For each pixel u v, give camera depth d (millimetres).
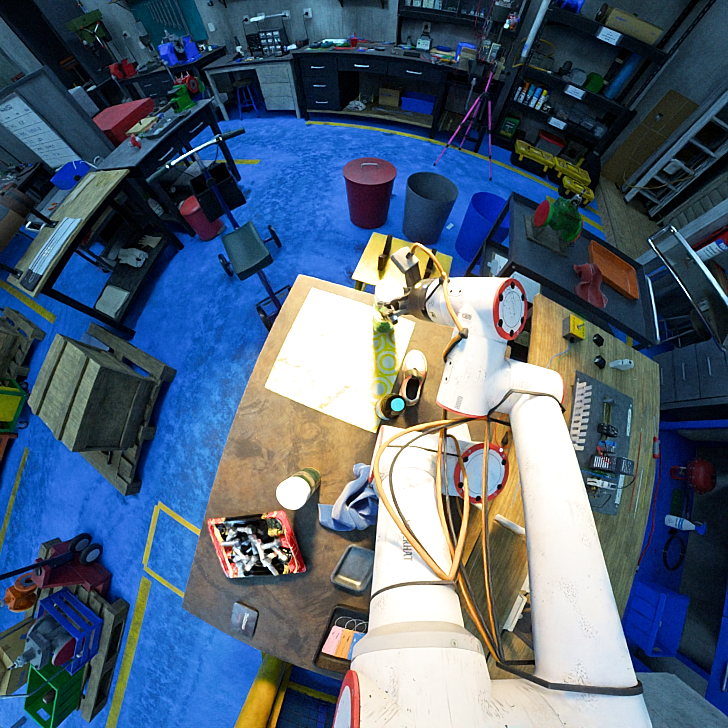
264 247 1122
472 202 1387
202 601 509
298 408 665
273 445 641
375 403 665
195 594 514
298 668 1002
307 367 690
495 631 138
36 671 616
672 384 1147
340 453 636
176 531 1244
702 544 859
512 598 324
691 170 1218
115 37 1598
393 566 205
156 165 1142
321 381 680
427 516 269
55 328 1656
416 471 363
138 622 1029
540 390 283
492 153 2126
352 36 1536
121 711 798
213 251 1760
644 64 938
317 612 515
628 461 429
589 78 1184
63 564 891
